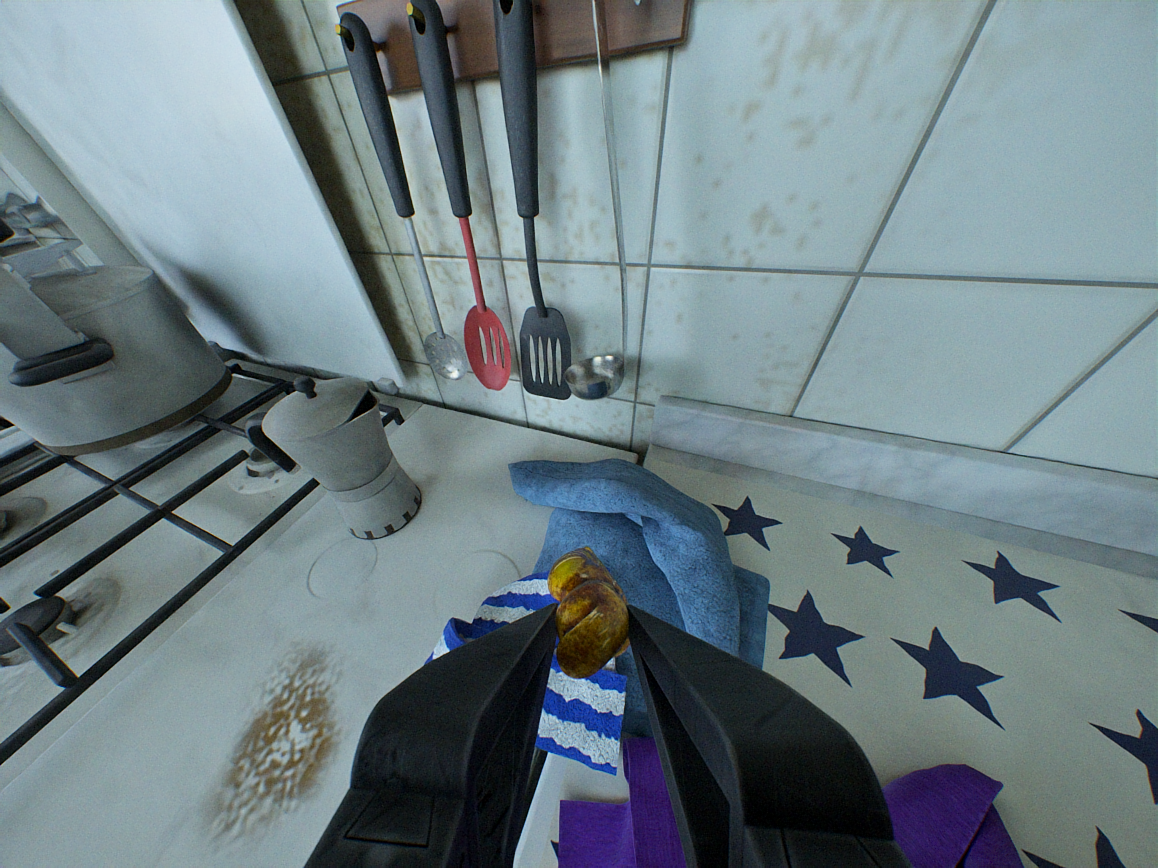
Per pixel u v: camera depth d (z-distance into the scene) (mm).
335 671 284
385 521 362
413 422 517
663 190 273
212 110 334
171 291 607
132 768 251
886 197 228
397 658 287
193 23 287
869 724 218
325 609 322
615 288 336
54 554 404
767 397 343
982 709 219
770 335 307
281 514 388
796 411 340
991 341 252
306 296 464
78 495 473
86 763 255
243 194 389
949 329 257
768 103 223
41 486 494
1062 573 273
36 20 348
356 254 441
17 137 467
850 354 292
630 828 187
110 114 391
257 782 239
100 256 548
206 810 231
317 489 443
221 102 325
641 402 408
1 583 382
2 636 312
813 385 319
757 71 217
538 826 200
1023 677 229
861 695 229
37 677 306
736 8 205
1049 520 290
